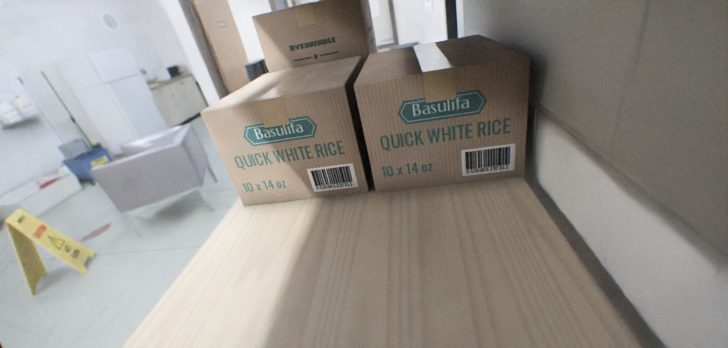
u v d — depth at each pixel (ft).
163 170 8.296
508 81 1.509
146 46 20.016
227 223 1.924
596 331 0.947
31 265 7.412
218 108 1.742
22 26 13.384
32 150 13.278
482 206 1.593
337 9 2.436
